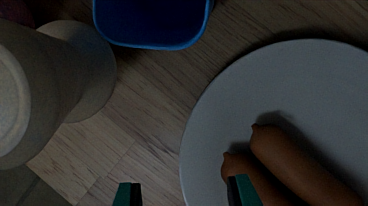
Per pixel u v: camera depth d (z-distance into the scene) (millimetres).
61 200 1429
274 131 360
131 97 402
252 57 367
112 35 301
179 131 400
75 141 415
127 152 409
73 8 398
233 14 380
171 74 394
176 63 392
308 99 374
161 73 395
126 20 334
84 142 414
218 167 391
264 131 361
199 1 379
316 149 379
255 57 367
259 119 382
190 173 389
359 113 369
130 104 403
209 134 385
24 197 1451
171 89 396
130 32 324
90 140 413
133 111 403
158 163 407
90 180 418
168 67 394
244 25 380
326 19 370
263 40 379
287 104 377
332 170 380
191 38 301
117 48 397
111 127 408
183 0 381
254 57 367
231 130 386
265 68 370
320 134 377
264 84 375
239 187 119
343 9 366
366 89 363
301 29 374
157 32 348
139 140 406
